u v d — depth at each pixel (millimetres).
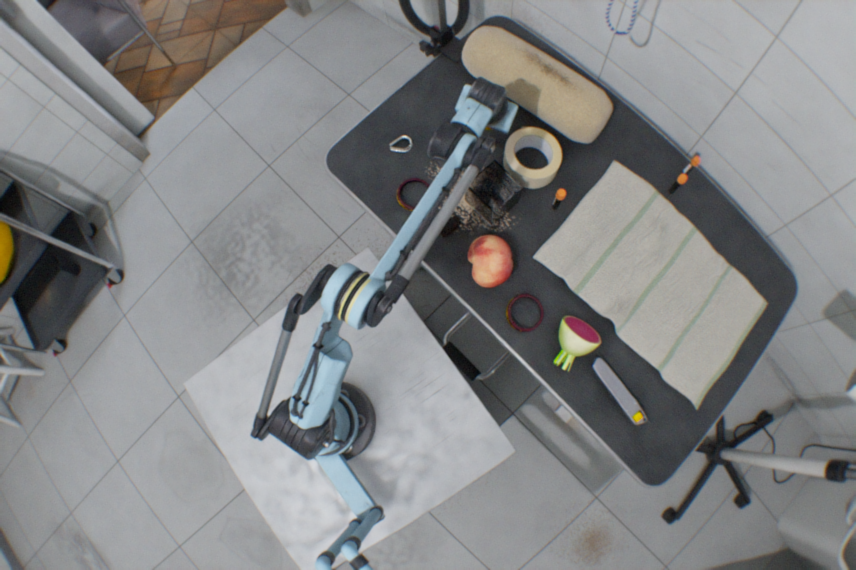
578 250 938
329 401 684
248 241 1727
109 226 1841
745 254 886
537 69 906
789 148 746
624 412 850
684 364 858
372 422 897
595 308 909
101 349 1722
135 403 1653
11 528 1606
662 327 881
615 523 1344
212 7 2049
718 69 780
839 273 805
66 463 1639
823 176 700
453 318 1569
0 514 1629
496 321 937
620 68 1045
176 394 1638
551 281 938
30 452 1673
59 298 1652
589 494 1381
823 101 588
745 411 1348
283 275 1679
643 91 1039
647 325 887
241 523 1506
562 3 1020
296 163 1770
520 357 918
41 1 1593
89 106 1469
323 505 911
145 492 1571
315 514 909
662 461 826
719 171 1003
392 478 907
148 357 1685
